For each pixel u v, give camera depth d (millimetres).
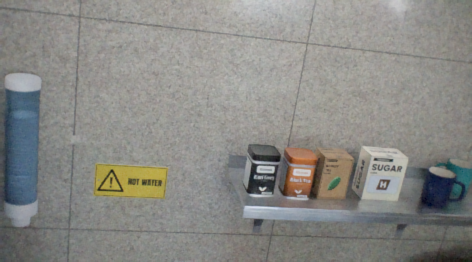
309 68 1490
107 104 1417
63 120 1410
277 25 1431
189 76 1433
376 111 1576
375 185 1461
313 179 1459
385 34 1498
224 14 1394
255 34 1428
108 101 1415
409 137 1628
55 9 1312
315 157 1390
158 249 1597
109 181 1488
